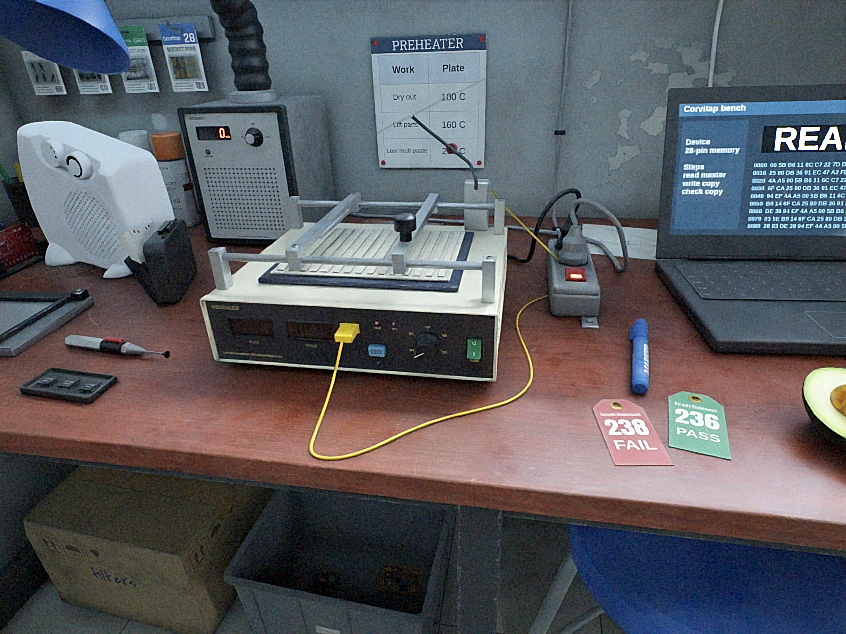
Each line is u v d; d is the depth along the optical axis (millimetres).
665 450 423
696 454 419
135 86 986
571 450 428
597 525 442
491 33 872
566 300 620
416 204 664
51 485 1225
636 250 817
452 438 446
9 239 831
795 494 380
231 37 804
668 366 531
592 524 443
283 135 792
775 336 539
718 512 370
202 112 799
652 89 867
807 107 681
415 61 909
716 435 437
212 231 894
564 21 846
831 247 705
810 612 546
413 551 1239
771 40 808
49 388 530
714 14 806
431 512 1168
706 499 378
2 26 532
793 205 702
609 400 484
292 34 929
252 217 868
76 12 492
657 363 537
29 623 1132
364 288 528
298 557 1251
